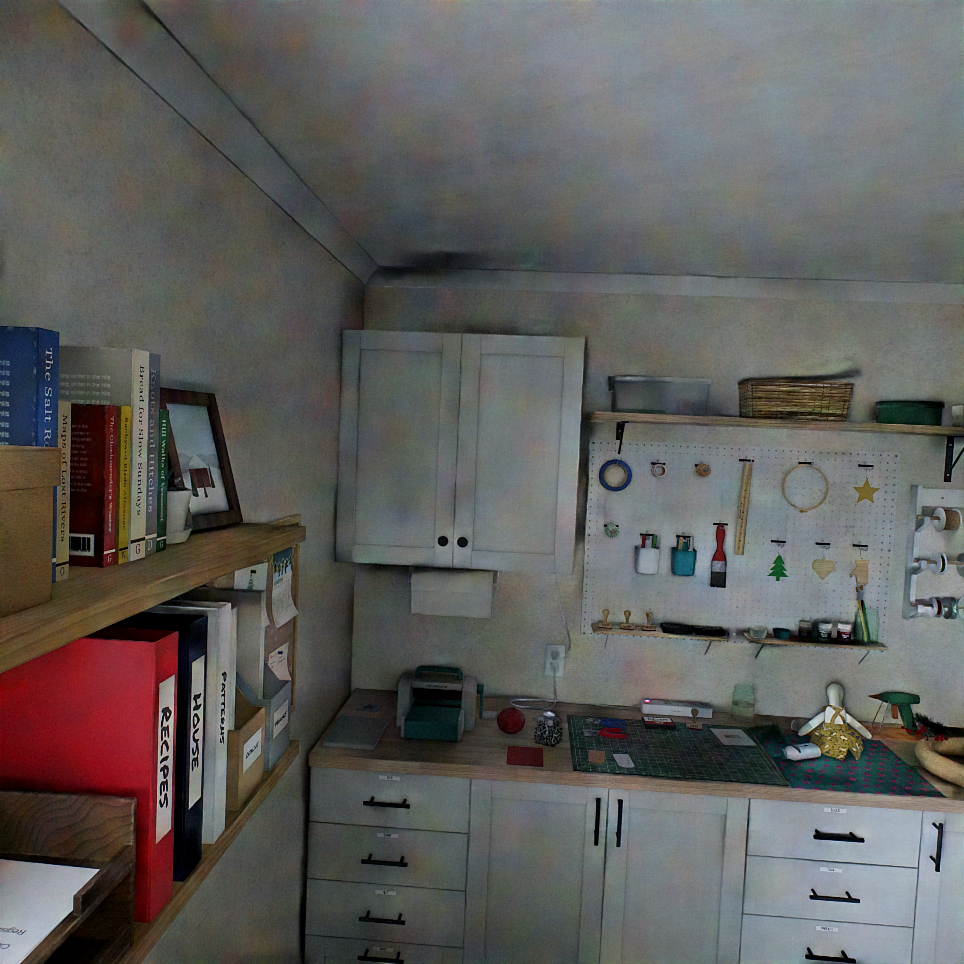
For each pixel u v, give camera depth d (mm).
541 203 1966
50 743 813
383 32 1163
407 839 2321
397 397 2541
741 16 1077
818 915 2250
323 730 2549
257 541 1092
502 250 2474
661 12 1076
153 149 1272
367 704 2744
